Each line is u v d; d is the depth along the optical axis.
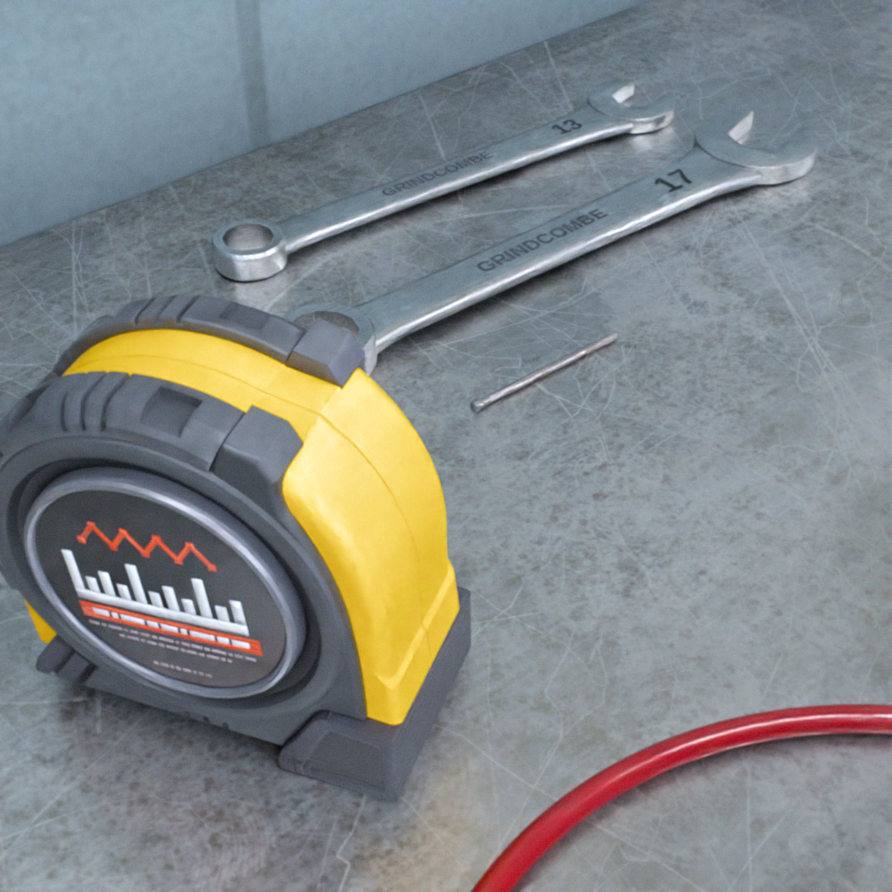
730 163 0.451
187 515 0.244
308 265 0.424
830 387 0.377
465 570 0.329
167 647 0.274
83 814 0.281
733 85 0.504
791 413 0.369
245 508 0.240
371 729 0.271
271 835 0.277
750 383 0.379
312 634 0.260
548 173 0.461
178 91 0.446
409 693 0.274
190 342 0.257
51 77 0.417
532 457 0.358
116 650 0.282
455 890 0.267
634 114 0.477
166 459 0.240
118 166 0.447
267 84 0.466
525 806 0.281
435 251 0.428
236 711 0.282
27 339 0.398
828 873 0.269
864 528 0.337
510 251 0.414
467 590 0.298
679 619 0.317
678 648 0.311
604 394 0.376
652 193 0.438
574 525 0.340
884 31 0.534
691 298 0.408
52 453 0.249
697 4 0.554
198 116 0.456
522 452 0.359
